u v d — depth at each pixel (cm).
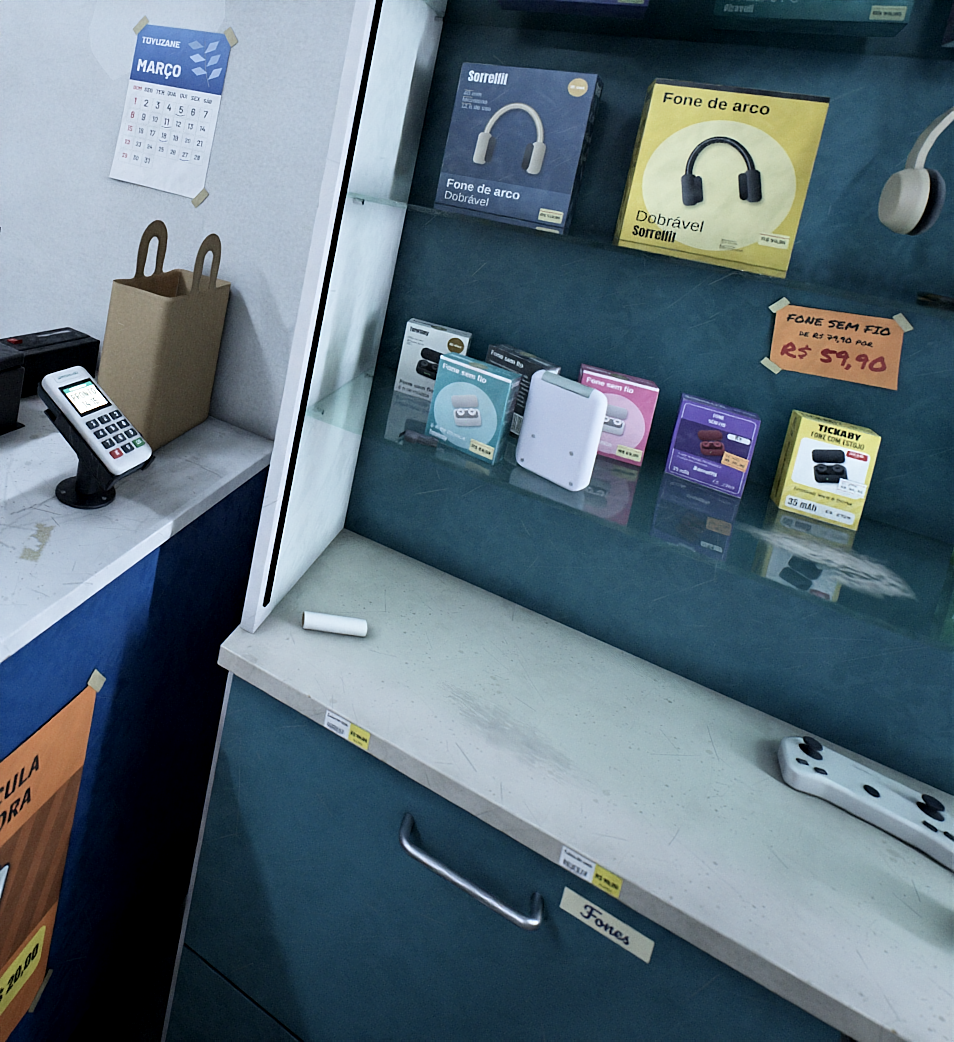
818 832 70.6
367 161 87.2
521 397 86.8
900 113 80.5
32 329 146.4
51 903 84.5
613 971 63.8
